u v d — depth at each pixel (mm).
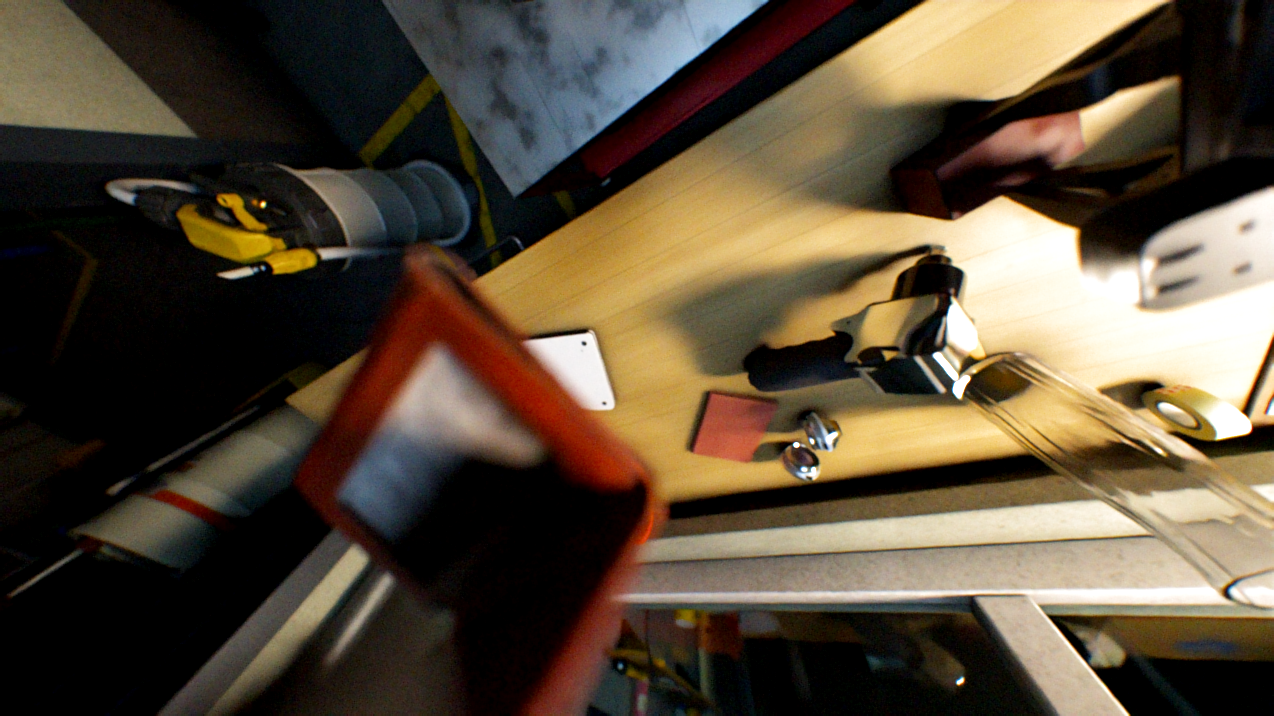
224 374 2172
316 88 1071
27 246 1652
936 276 242
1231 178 104
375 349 74
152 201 601
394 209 883
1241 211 100
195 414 2585
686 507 588
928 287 240
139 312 1940
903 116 238
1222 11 117
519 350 73
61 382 2670
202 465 1464
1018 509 352
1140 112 217
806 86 238
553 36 350
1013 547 382
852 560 447
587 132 396
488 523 84
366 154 1166
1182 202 109
